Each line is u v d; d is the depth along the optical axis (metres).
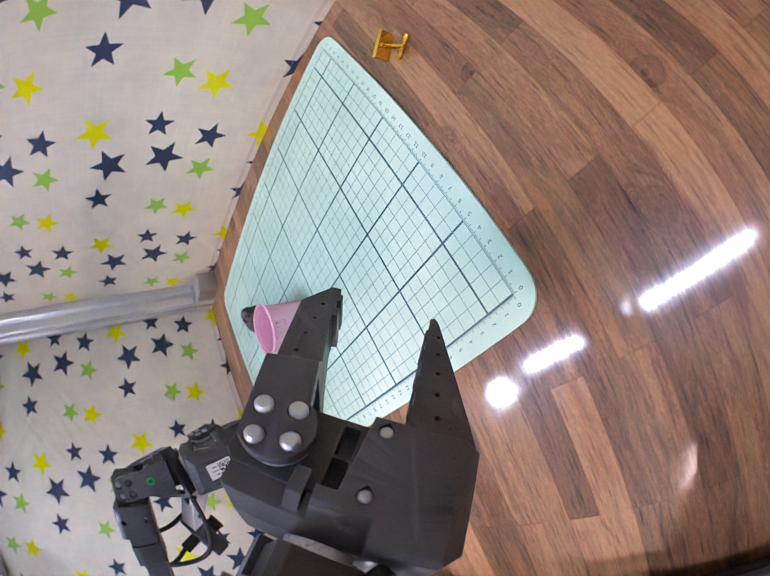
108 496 0.386
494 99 0.173
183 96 0.287
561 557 0.166
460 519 0.078
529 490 0.185
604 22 0.115
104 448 0.422
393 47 0.215
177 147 0.341
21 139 0.199
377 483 0.083
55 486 0.334
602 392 0.150
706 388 0.108
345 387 0.317
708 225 0.104
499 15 0.156
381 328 0.267
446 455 0.091
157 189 0.379
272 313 0.317
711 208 0.101
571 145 0.147
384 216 0.249
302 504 0.080
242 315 0.437
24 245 0.303
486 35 0.166
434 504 0.079
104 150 0.283
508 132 0.171
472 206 0.194
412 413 0.109
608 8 0.111
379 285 0.262
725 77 0.080
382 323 0.265
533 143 0.162
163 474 0.227
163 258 0.507
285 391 0.098
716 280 0.104
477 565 0.222
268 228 0.397
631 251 0.134
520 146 0.168
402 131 0.224
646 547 0.124
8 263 0.303
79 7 0.140
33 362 0.399
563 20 0.130
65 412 0.405
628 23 0.106
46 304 0.423
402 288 0.245
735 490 0.090
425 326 0.233
